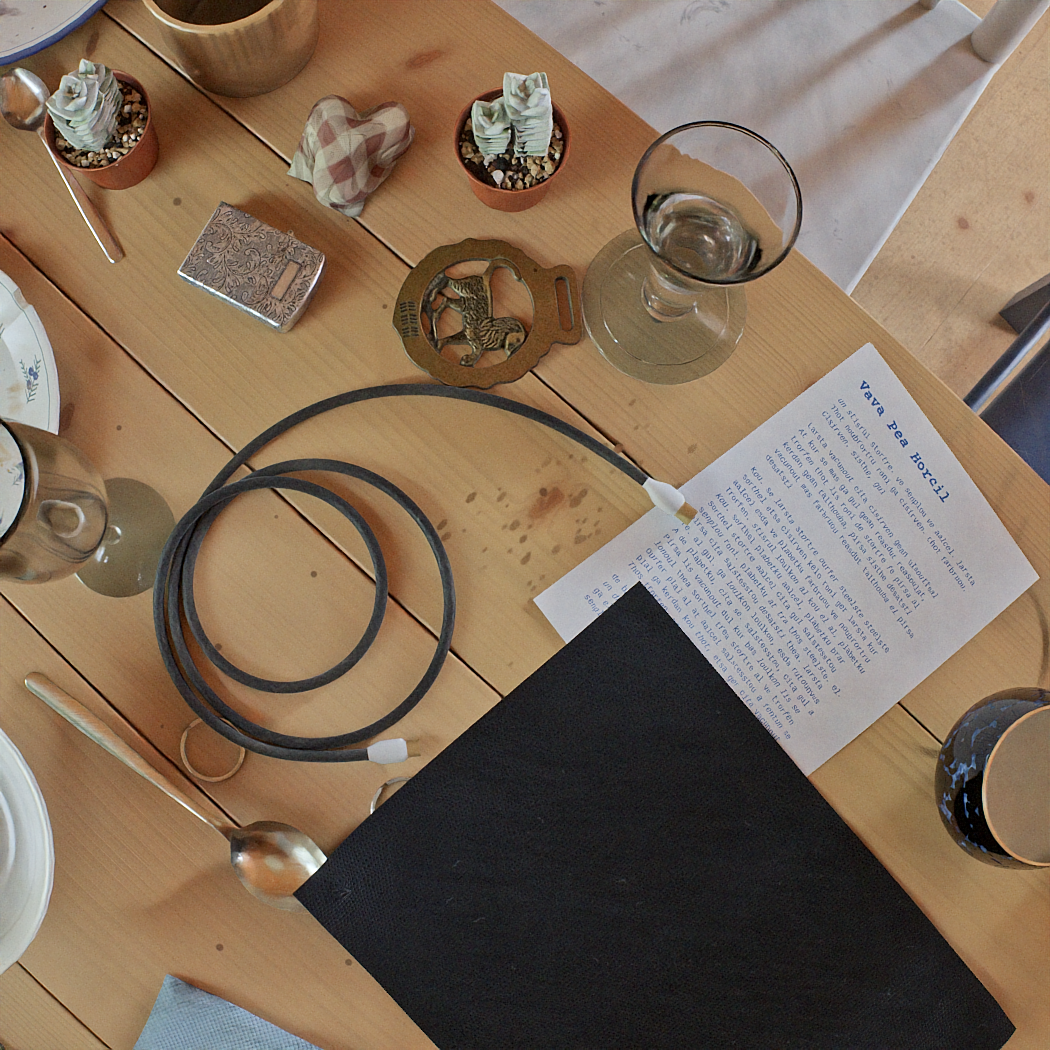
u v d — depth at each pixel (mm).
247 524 641
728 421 648
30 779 568
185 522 630
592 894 626
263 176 657
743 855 627
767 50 963
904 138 959
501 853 627
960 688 638
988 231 1422
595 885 626
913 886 629
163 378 647
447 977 621
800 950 624
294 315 637
